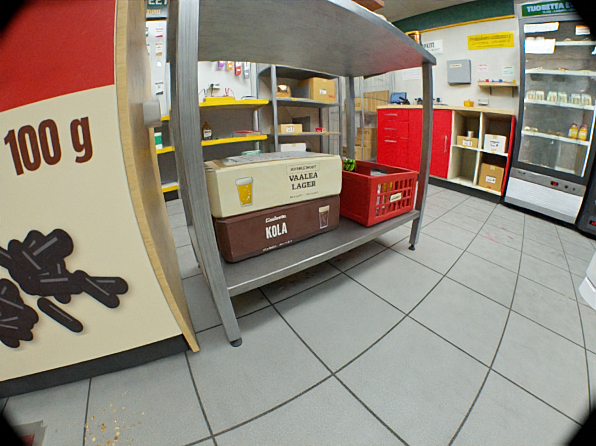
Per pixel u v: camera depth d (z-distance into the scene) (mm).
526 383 256
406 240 999
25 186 171
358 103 2584
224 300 433
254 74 2202
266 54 634
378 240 1017
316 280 762
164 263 405
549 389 215
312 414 328
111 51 189
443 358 400
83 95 190
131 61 247
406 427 270
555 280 523
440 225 1142
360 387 377
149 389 340
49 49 131
